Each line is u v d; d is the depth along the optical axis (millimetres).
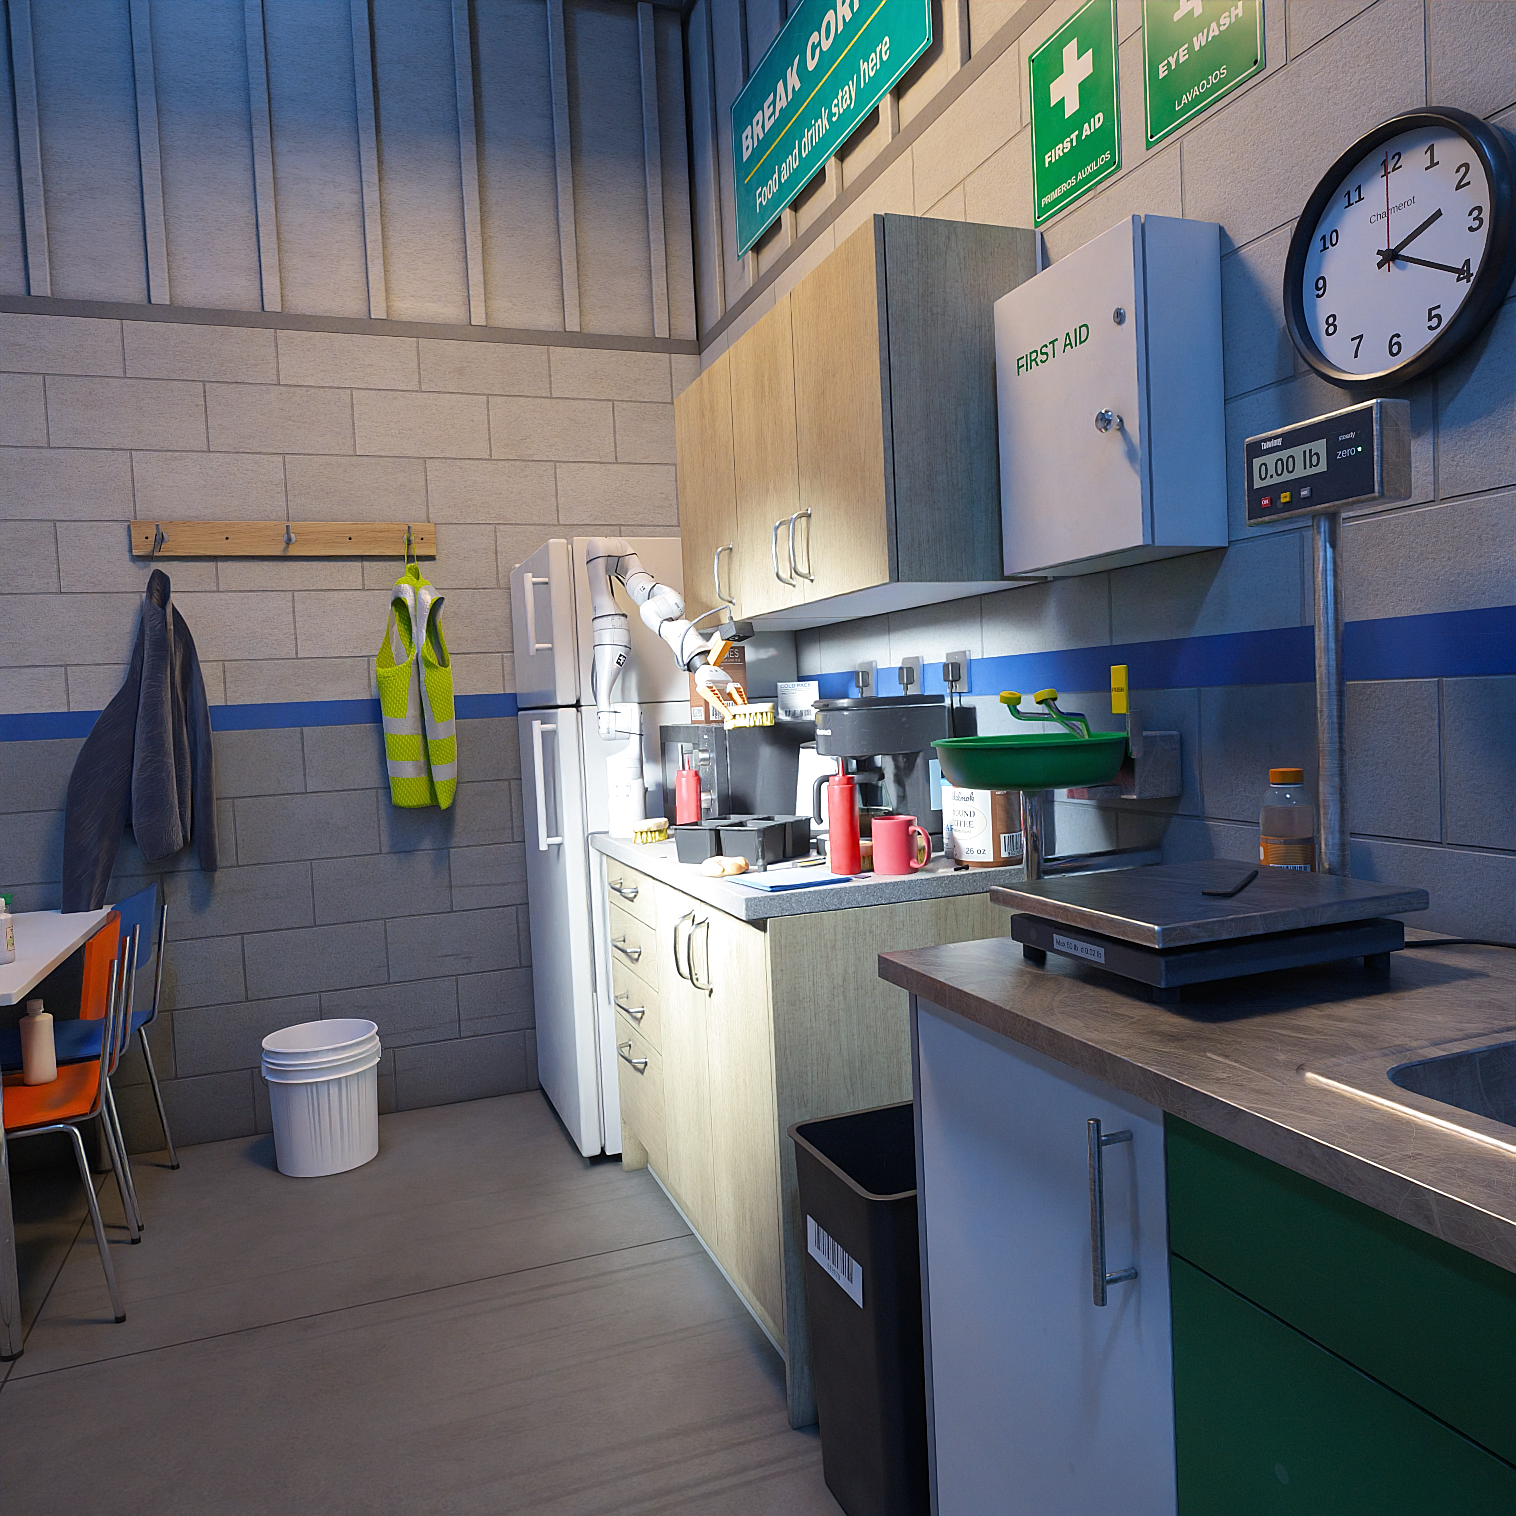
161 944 3138
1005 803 2059
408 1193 2974
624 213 3789
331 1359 2216
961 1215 1341
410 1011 3594
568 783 3004
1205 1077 920
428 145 3570
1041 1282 1191
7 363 3174
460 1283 2488
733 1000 2089
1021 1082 1203
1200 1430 975
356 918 3531
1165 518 1624
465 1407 2042
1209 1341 957
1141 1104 1021
